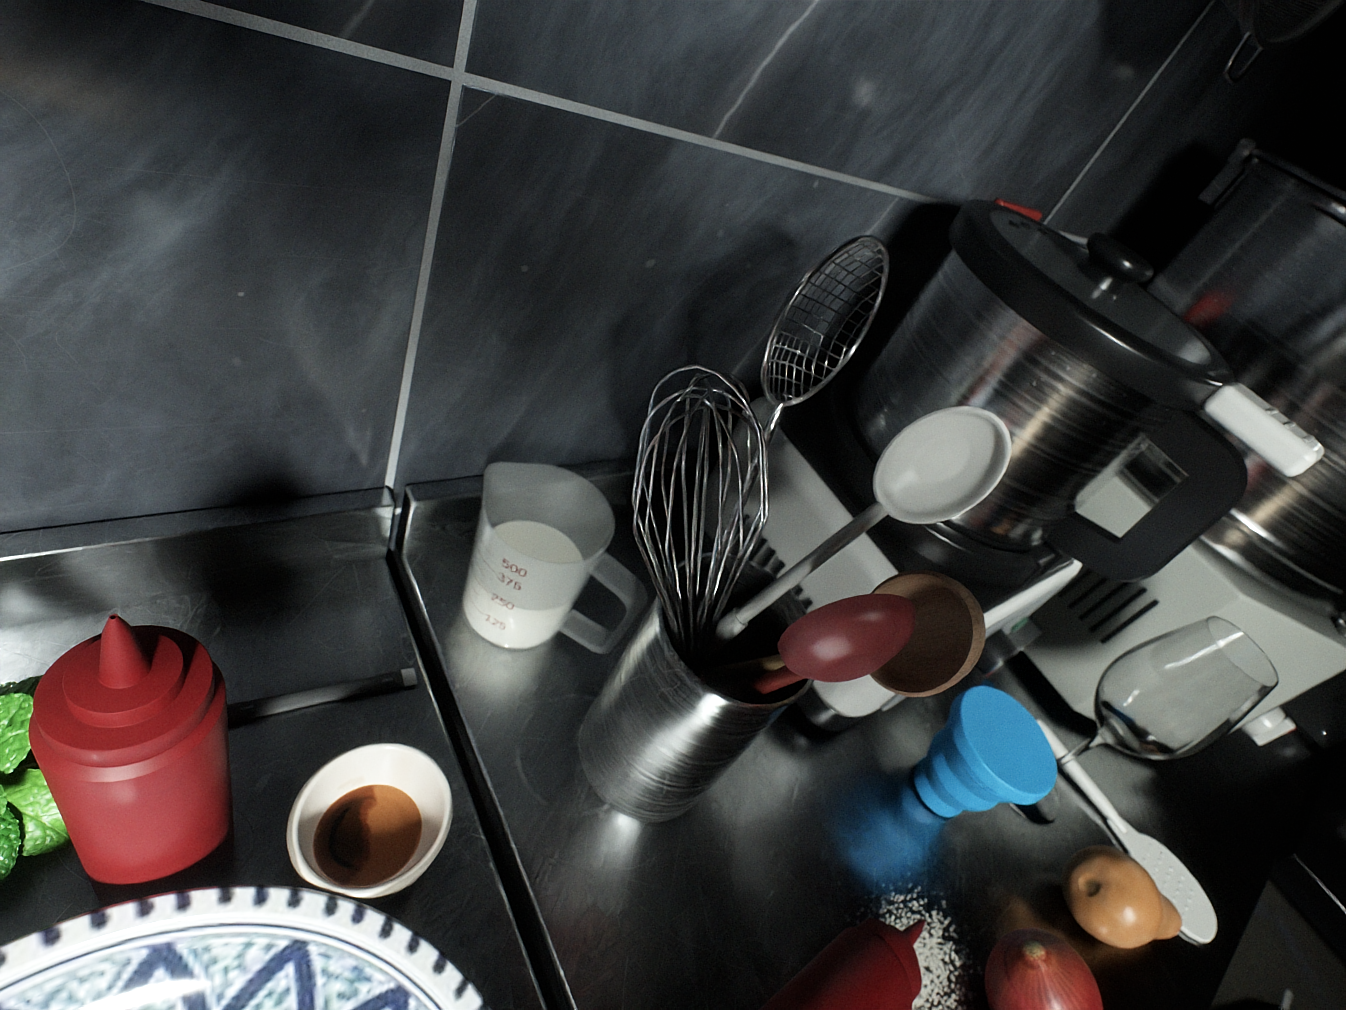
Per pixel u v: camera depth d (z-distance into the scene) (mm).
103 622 401
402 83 306
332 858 345
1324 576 582
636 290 472
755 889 453
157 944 288
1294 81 770
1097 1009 422
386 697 439
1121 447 447
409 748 370
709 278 501
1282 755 835
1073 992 419
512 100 337
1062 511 490
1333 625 617
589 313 464
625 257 446
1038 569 510
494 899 387
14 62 239
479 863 397
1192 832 671
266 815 370
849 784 542
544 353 469
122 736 229
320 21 275
